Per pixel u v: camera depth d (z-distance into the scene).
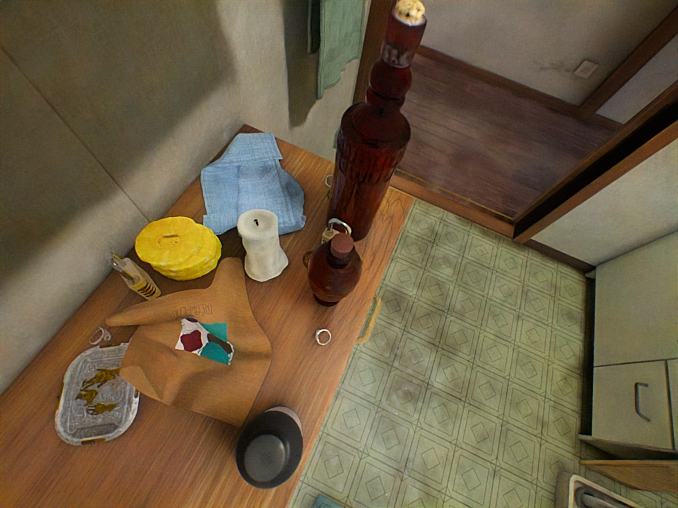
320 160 0.540
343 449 1.028
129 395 0.338
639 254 1.215
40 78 0.249
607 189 1.103
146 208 0.424
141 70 0.329
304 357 0.390
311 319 0.413
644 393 0.972
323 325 0.411
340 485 0.983
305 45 0.654
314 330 0.407
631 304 1.152
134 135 0.355
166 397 0.338
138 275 0.357
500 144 1.816
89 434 0.321
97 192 0.342
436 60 2.106
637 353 1.049
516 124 1.919
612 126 1.992
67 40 0.255
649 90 1.775
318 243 0.466
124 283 0.402
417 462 1.039
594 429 1.076
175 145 0.424
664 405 0.905
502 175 1.703
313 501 0.956
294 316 0.412
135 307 0.334
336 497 0.968
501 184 1.671
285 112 0.704
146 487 0.314
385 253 0.473
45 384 0.342
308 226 0.477
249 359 0.376
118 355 0.356
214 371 0.363
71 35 0.257
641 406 0.963
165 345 0.368
